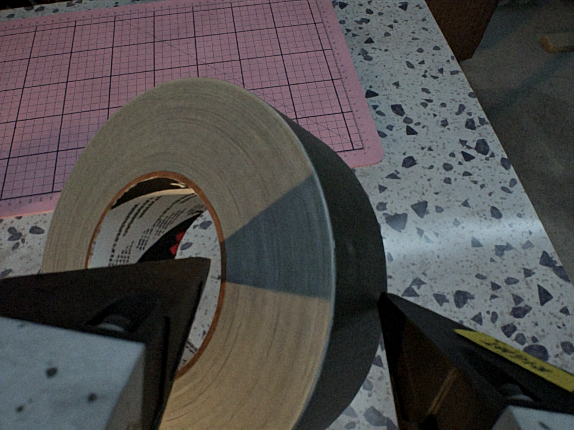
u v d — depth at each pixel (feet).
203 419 0.367
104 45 1.556
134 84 1.455
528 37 5.793
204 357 0.377
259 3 1.674
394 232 1.184
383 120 1.384
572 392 0.233
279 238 0.353
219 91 0.423
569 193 4.538
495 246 1.162
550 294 1.094
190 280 0.305
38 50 1.546
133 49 1.544
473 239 1.173
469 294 1.095
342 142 1.329
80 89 1.445
